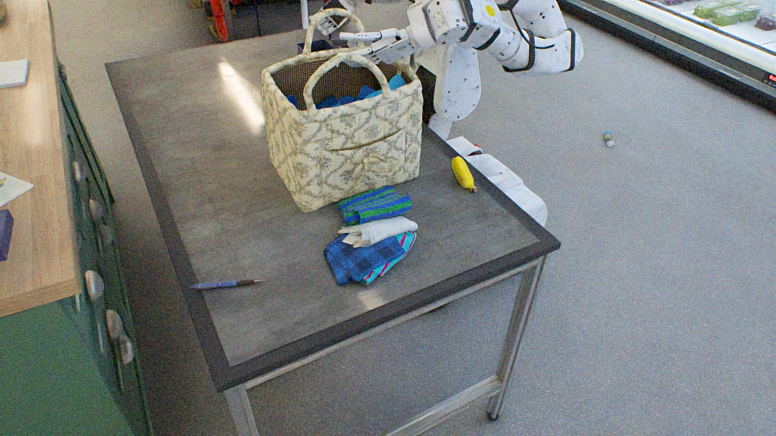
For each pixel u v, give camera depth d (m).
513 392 1.754
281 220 1.215
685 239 2.351
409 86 1.174
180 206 1.243
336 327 0.992
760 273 2.203
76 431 1.100
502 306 2.032
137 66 1.792
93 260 1.376
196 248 1.138
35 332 0.912
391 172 1.281
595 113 3.190
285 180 1.302
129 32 3.928
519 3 1.252
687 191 2.621
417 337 1.912
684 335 1.950
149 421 1.450
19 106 1.300
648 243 2.325
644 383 1.793
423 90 1.658
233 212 1.231
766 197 2.601
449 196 1.299
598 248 2.292
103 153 2.735
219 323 0.990
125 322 1.585
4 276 0.880
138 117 1.541
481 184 1.343
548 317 1.997
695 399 1.752
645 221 2.438
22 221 0.984
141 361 1.806
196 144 1.442
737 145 2.958
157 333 1.895
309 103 1.065
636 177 2.700
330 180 1.206
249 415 1.003
